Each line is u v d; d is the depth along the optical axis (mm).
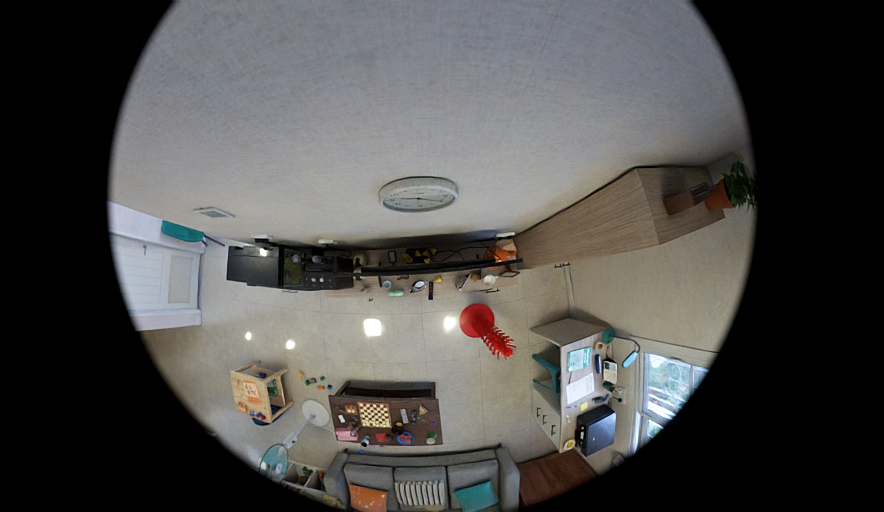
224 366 1681
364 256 1797
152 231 1400
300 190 604
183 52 135
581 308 1886
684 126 356
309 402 1645
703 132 368
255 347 1859
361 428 1301
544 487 890
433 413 1393
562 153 517
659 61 203
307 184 571
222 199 592
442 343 2018
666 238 503
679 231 509
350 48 219
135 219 1170
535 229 1527
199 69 168
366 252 1862
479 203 883
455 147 470
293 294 2156
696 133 379
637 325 1097
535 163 568
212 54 159
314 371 1831
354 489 934
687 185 580
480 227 1392
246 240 1423
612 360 1186
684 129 369
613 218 741
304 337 1978
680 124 351
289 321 2033
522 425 1586
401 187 585
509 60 254
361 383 1818
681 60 185
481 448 1489
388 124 376
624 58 218
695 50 158
